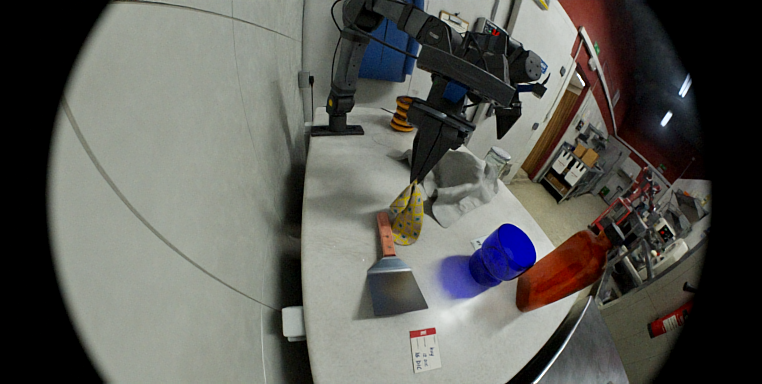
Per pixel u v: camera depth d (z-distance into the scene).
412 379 0.145
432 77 0.266
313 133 0.530
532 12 0.556
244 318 0.165
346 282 0.234
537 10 0.535
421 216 0.282
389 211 0.350
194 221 0.117
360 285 0.235
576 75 2.242
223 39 0.120
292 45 0.487
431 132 0.214
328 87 0.893
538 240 0.349
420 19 0.194
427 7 0.633
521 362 0.148
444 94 0.212
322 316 0.193
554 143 2.031
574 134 1.903
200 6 0.060
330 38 0.688
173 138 0.086
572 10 0.480
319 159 0.445
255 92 0.260
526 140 1.567
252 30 0.183
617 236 0.093
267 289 0.271
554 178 2.279
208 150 0.143
